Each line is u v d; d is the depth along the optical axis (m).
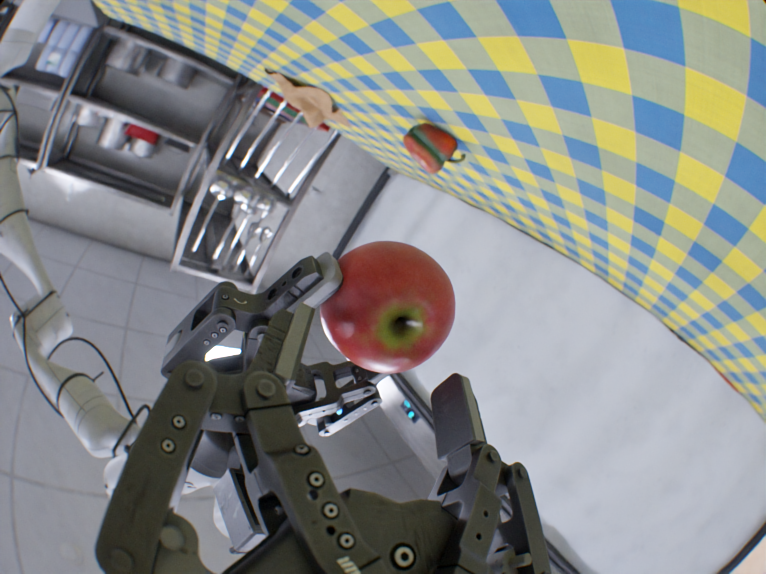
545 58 0.149
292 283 0.121
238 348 2.122
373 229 1.217
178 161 2.010
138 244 2.144
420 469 2.041
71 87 0.773
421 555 0.055
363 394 0.182
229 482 0.114
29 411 0.539
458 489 0.085
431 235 0.994
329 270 0.124
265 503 0.064
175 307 2.003
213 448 0.136
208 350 0.118
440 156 0.440
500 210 0.719
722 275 0.166
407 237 1.085
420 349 0.132
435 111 0.380
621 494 0.417
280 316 0.100
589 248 0.480
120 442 0.199
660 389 0.435
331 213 3.235
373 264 0.122
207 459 0.139
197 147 1.663
